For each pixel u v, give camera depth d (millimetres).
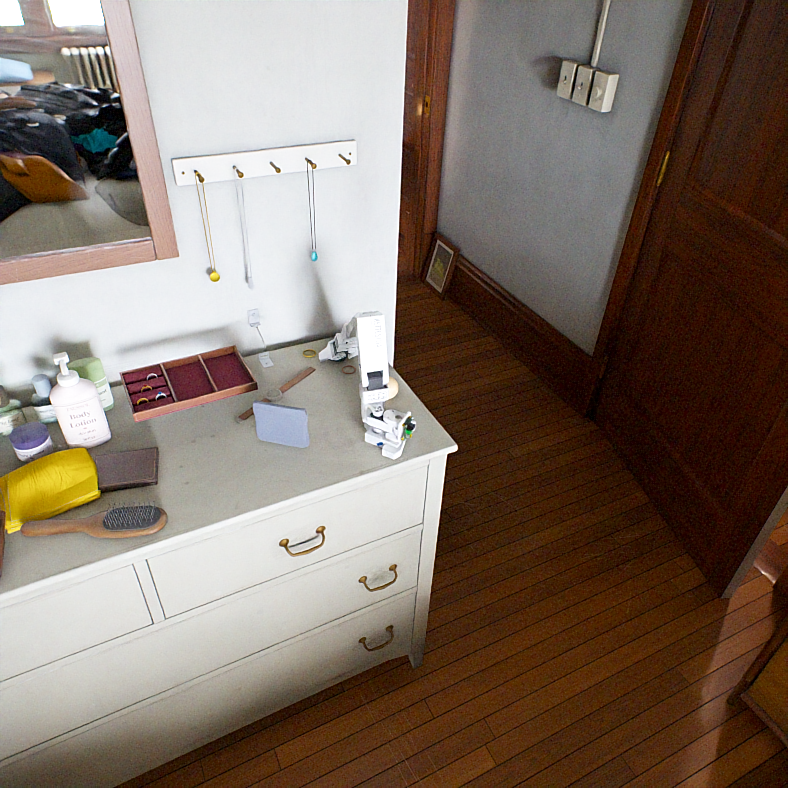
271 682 1514
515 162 2749
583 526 2257
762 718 1683
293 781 1582
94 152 1139
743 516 1887
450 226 3367
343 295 1571
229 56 1161
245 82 1197
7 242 1160
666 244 2108
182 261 1338
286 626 1409
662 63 1990
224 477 1196
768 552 2194
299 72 1230
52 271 1212
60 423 1195
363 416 1291
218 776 1585
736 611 2011
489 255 3106
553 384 2871
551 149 2528
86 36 1041
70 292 1272
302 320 1559
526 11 2465
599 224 2396
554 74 2413
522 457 2524
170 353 1448
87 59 1059
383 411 1253
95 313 1318
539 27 2424
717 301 1919
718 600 2040
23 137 1080
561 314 2727
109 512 1086
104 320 1335
